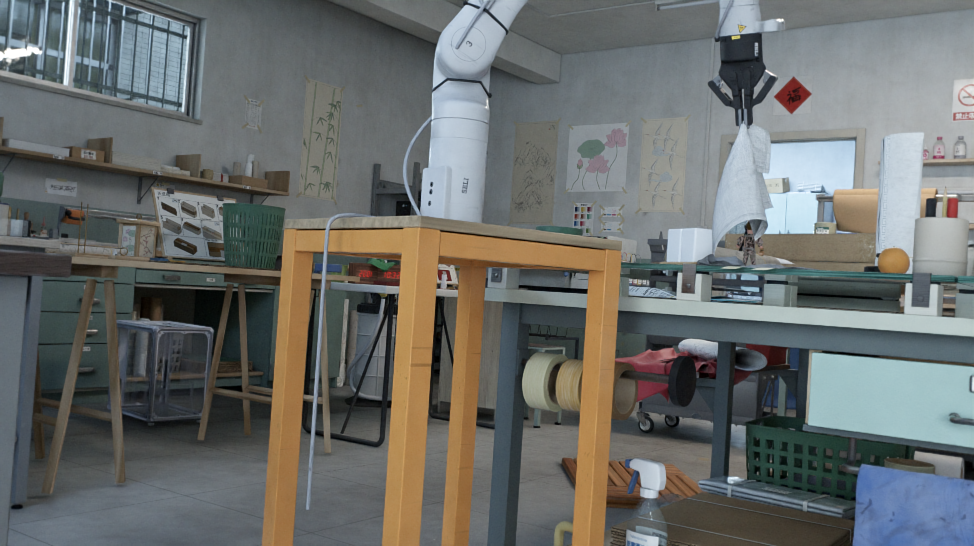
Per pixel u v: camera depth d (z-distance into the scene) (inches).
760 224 67.21
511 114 345.40
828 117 277.50
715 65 299.44
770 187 399.82
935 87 260.71
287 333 57.01
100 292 194.05
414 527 47.70
